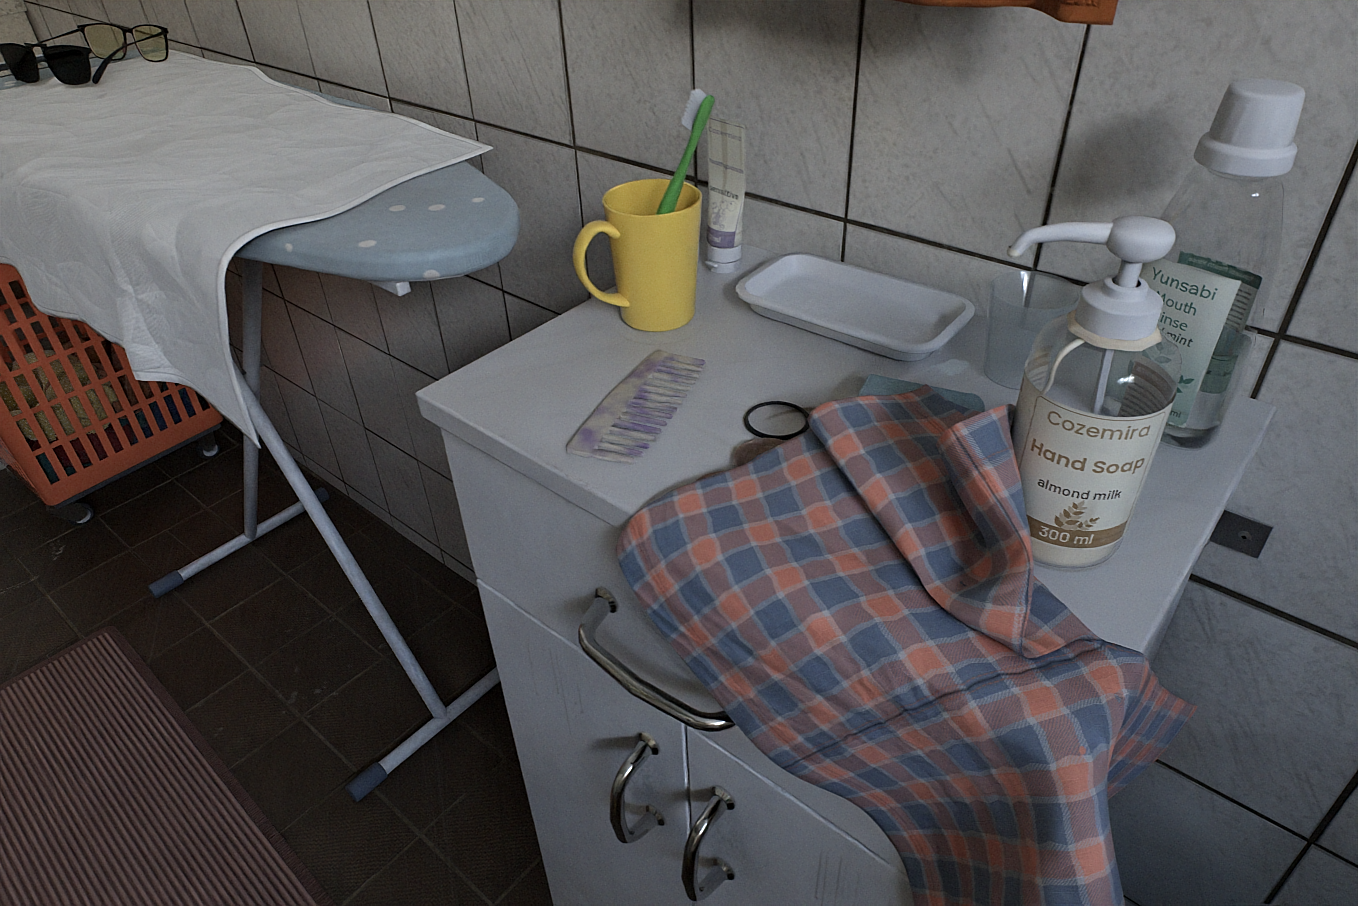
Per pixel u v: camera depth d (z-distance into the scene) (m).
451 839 1.231
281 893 1.174
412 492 1.598
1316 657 0.642
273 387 1.812
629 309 0.675
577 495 0.546
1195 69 0.520
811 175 0.728
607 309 0.714
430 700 1.354
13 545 1.754
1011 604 0.408
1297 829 0.723
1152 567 0.465
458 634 1.528
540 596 0.670
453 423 0.609
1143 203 0.573
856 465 0.487
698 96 0.560
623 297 0.672
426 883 1.182
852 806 0.526
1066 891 0.380
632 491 0.530
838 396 0.602
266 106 1.024
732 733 0.578
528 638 0.723
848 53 0.656
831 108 0.687
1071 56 0.560
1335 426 0.562
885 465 0.486
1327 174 0.503
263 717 1.405
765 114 0.729
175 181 0.827
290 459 1.270
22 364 1.565
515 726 0.845
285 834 1.245
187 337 0.812
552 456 0.560
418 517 1.636
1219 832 0.776
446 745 1.352
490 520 0.663
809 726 0.467
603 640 0.636
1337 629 0.623
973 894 0.452
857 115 0.675
